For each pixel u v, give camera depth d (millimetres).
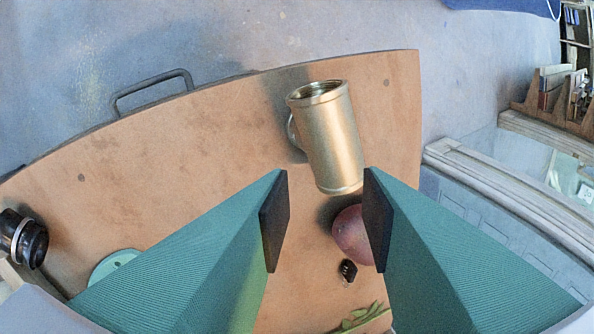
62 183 167
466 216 1284
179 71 269
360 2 1023
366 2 1032
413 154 303
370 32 1108
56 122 754
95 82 777
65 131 789
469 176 1221
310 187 265
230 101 201
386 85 247
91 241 199
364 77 234
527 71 1865
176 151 201
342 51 1106
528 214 842
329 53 1090
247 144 222
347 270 331
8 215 125
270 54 1005
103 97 817
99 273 204
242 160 226
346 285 372
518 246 896
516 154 2390
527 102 1641
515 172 1056
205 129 203
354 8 1029
